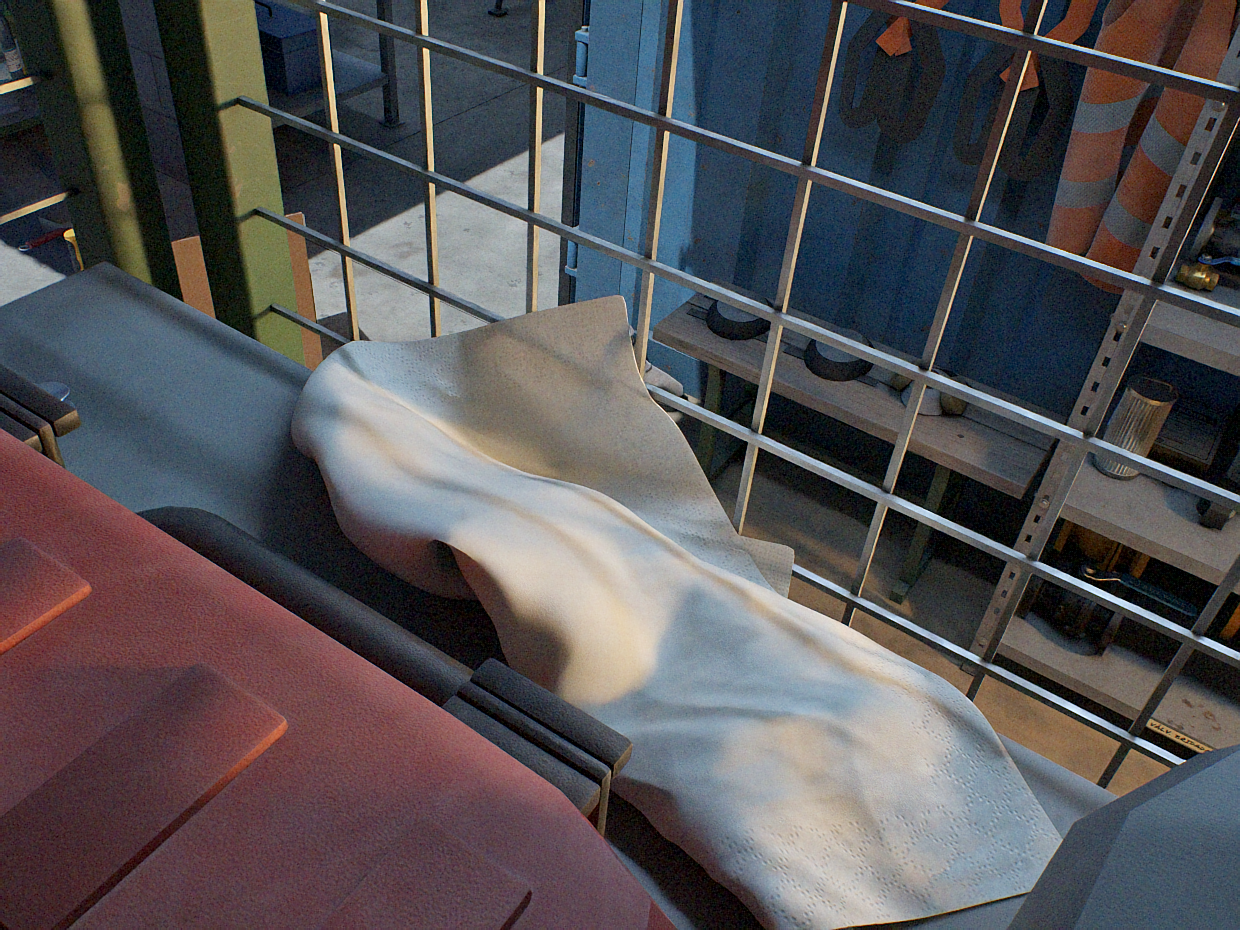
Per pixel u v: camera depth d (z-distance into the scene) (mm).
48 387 386
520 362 417
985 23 264
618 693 301
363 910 155
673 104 2549
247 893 158
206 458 375
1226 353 1643
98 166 449
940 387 322
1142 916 135
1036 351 2305
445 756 178
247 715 178
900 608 2396
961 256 300
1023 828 285
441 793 172
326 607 279
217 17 418
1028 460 2150
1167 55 1858
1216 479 1921
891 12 274
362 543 312
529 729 210
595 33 2527
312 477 371
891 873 270
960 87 2125
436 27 4968
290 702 184
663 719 298
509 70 354
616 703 300
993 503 2561
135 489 361
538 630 290
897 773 290
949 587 2455
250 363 418
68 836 160
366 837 166
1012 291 2305
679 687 310
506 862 164
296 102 3748
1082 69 2006
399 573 306
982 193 288
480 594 290
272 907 156
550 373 411
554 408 416
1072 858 151
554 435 418
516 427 418
